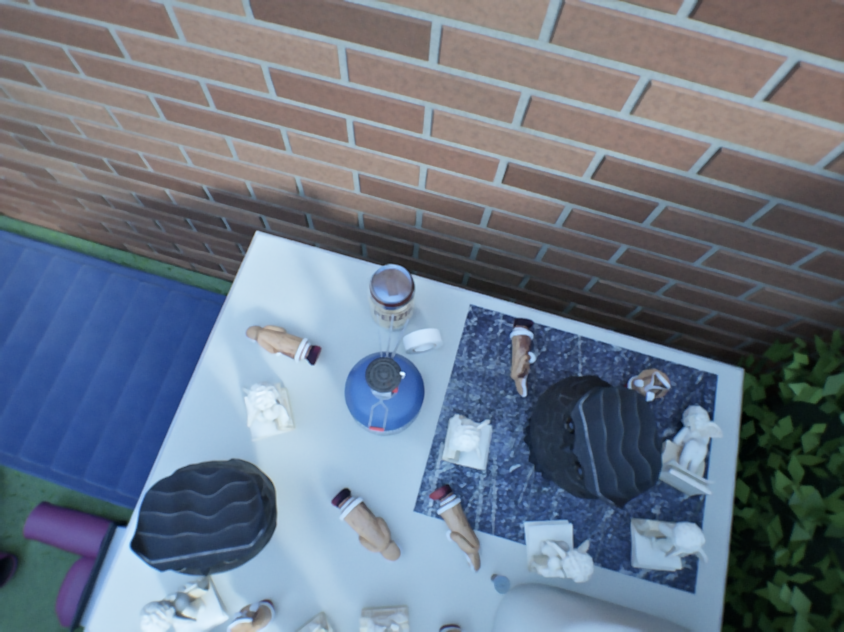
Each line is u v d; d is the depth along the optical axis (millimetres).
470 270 1031
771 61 460
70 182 1194
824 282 735
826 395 720
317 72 641
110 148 981
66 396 1398
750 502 843
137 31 667
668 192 661
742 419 978
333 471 723
